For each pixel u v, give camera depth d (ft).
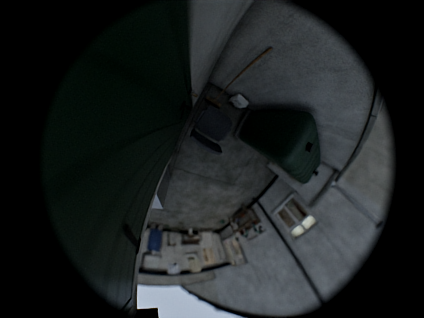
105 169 0.253
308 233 4.070
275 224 7.446
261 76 1.922
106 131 0.206
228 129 4.198
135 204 0.785
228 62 1.919
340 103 0.639
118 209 0.401
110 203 0.305
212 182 7.788
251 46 0.974
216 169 7.189
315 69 0.572
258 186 10.069
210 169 7.048
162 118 0.908
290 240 5.127
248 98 3.935
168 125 1.362
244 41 0.894
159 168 2.083
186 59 0.481
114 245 0.255
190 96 1.904
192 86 1.423
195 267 5.241
